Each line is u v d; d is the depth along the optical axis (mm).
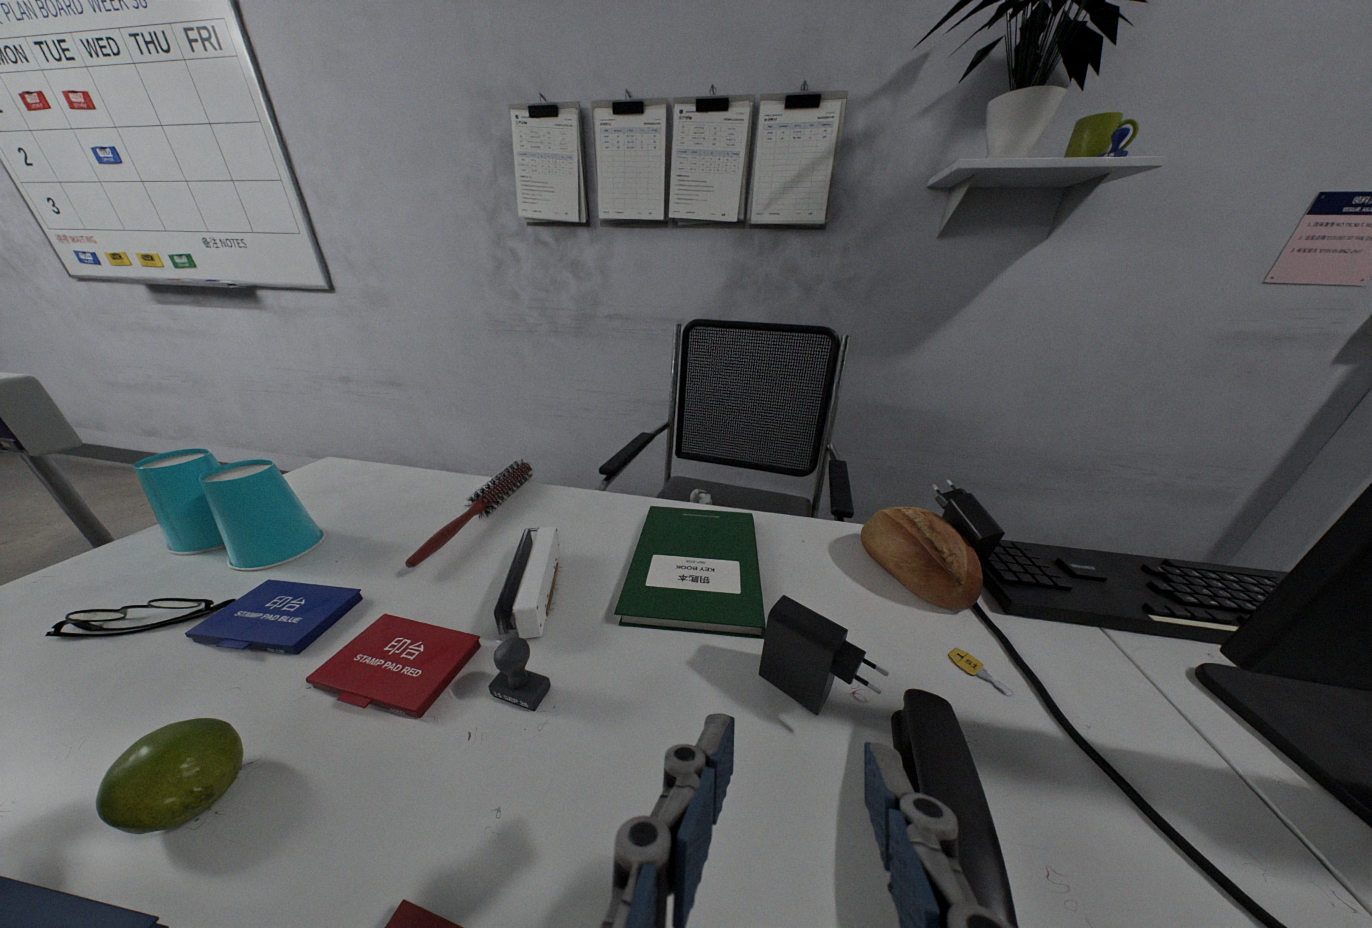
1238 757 308
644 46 1046
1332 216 938
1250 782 293
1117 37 884
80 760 281
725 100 1039
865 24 951
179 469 459
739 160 1093
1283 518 1203
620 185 1170
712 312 1301
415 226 1367
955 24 843
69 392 2097
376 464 720
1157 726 328
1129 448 1237
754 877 237
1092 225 1028
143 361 1895
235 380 1834
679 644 386
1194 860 248
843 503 791
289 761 285
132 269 1657
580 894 228
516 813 262
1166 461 1233
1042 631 415
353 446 1870
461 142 1227
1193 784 290
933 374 1254
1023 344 1172
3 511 1799
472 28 1100
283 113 1291
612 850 246
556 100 1134
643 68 1066
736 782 282
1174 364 1122
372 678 329
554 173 1193
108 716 309
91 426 2185
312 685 337
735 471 1538
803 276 1206
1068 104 943
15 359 2066
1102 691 355
